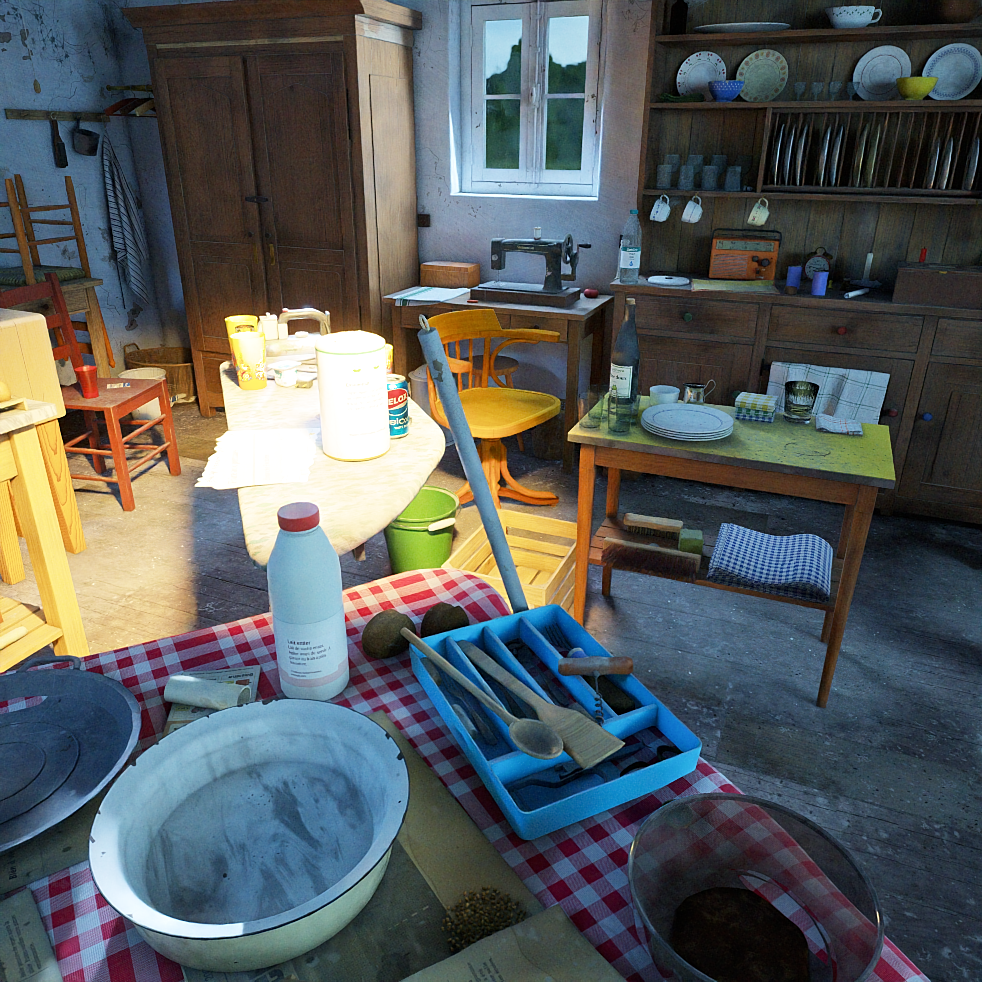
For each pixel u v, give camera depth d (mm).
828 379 3032
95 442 3551
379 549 2963
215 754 839
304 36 3334
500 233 3853
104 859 685
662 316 3250
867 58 3002
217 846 757
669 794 847
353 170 3478
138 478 3569
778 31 2889
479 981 644
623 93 3405
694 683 2242
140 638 2423
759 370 3184
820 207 3260
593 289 3666
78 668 999
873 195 2993
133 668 1036
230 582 2736
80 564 2842
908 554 2964
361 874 670
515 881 746
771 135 3143
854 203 3208
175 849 753
